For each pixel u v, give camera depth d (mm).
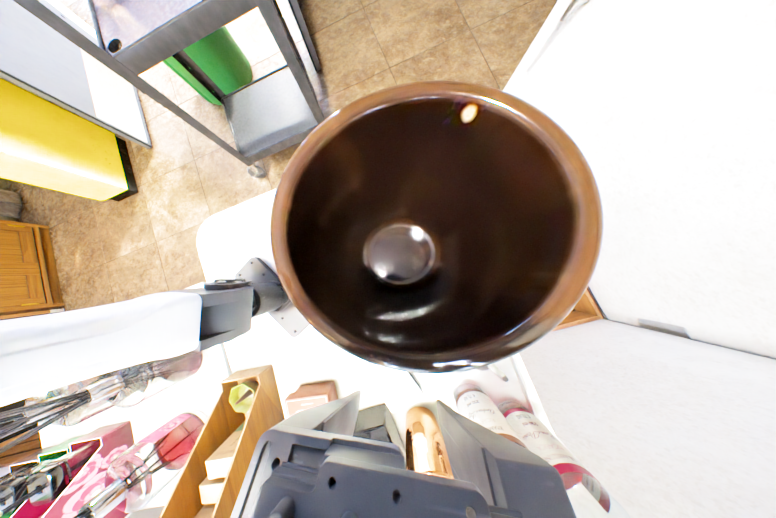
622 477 213
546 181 91
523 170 99
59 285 1433
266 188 1196
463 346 86
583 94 364
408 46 1095
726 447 211
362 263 269
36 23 998
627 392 303
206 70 1059
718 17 223
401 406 259
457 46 1051
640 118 311
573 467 165
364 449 56
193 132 1306
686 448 220
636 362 351
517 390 254
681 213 313
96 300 1369
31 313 1285
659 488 197
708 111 254
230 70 1119
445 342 94
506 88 503
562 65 375
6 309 1203
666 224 335
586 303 538
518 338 79
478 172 125
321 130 97
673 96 274
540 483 50
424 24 1087
